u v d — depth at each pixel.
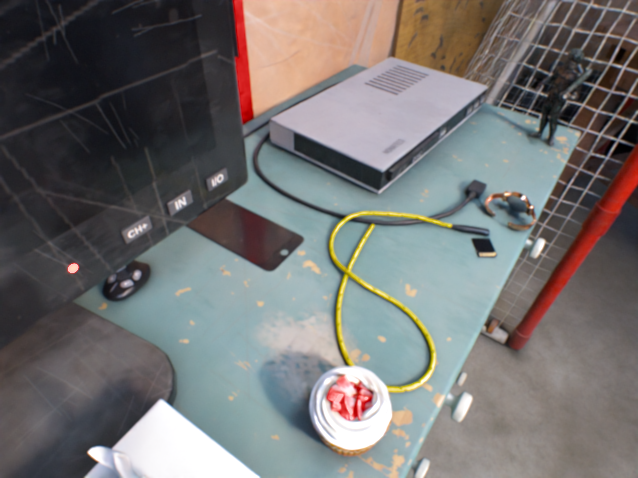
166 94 0.306
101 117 0.272
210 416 0.347
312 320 0.420
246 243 0.498
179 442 0.269
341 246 0.501
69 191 0.276
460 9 1.332
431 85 0.739
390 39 1.052
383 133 0.608
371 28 0.966
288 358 0.389
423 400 0.363
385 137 0.600
